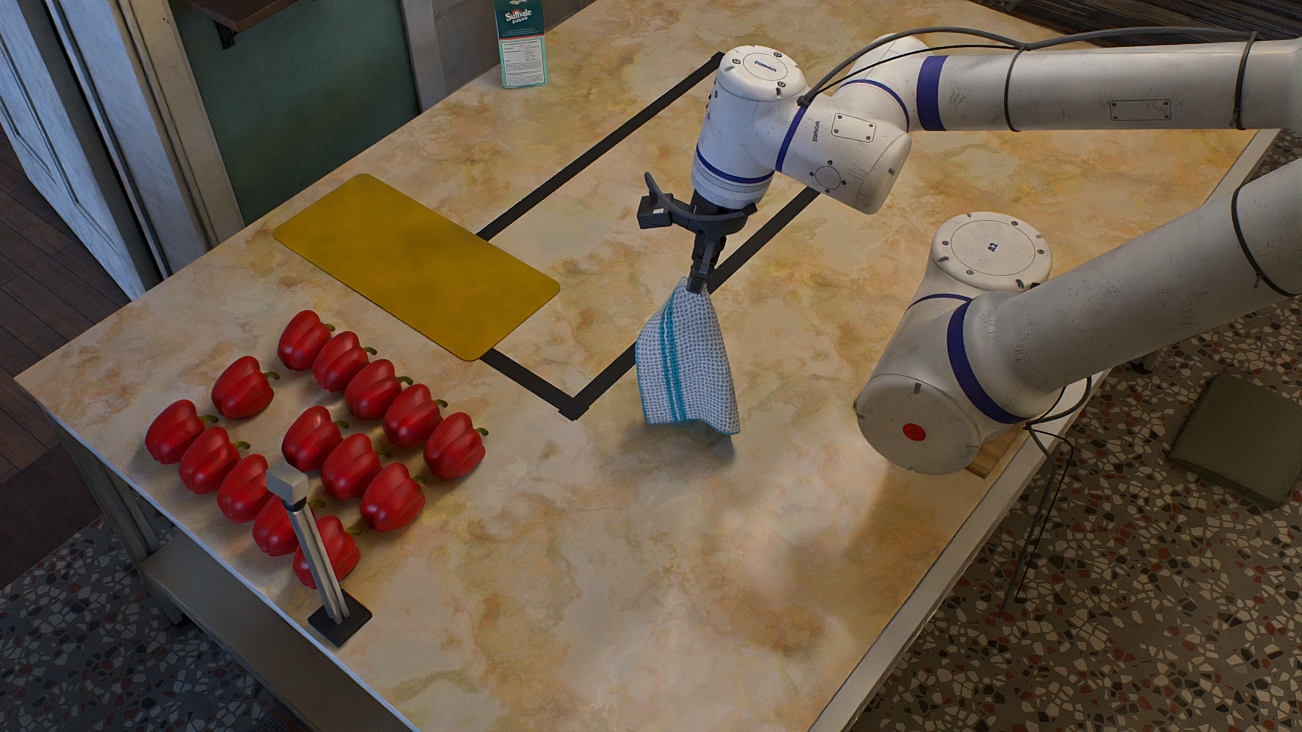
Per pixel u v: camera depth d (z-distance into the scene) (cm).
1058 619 231.1
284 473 131.4
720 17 251.5
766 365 182.4
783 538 160.5
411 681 147.4
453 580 157.3
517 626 152.3
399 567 158.9
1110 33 126.9
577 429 174.6
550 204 210.4
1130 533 244.3
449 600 155.2
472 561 159.3
